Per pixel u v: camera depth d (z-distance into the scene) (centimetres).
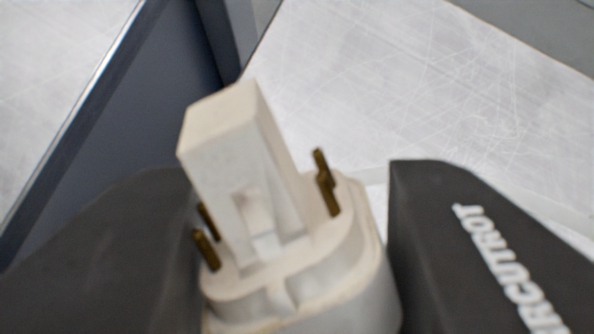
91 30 36.8
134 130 58.9
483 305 8.1
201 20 62.3
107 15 37.0
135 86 55.1
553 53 123.3
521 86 40.1
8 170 34.6
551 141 39.1
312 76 40.3
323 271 9.6
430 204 10.4
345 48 40.8
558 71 40.3
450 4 41.6
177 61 61.2
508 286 8.4
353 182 11.9
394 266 11.5
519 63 40.5
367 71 40.4
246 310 9.8
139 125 59.4
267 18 125.4
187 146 9.3
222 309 10.0
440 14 41.4
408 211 10.2
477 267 8.8
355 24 41.2
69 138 36.1
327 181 10.0
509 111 39.7
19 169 34.6
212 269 10.5
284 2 41.6
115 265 9.0
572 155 38.9
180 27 58.5
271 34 41.1
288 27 41.2
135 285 8.5
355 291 9.5
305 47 40.8
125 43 37.3
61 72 36.1
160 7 39.5
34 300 8.3
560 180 38.5
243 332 9.9
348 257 9.8
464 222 9.8
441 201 10.5
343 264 9.8
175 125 68.2
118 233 9.7
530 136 39.2
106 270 8.9
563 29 124.6
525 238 9.5
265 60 40.6
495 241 9.3
